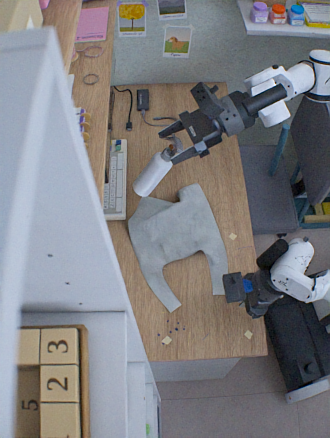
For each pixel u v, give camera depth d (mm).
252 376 1774
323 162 1355
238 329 1151
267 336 1861
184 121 923
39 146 148
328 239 2090
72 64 889
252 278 1023
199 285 1220
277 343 1699
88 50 910
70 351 417
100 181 730
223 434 1653
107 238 323
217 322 1164
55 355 415
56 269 362
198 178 1403
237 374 1782
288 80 922
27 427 404
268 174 1736
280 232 1630
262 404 1709
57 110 192
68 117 198
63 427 378
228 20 1376
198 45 1478
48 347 419
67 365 410
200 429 1669
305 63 1009
